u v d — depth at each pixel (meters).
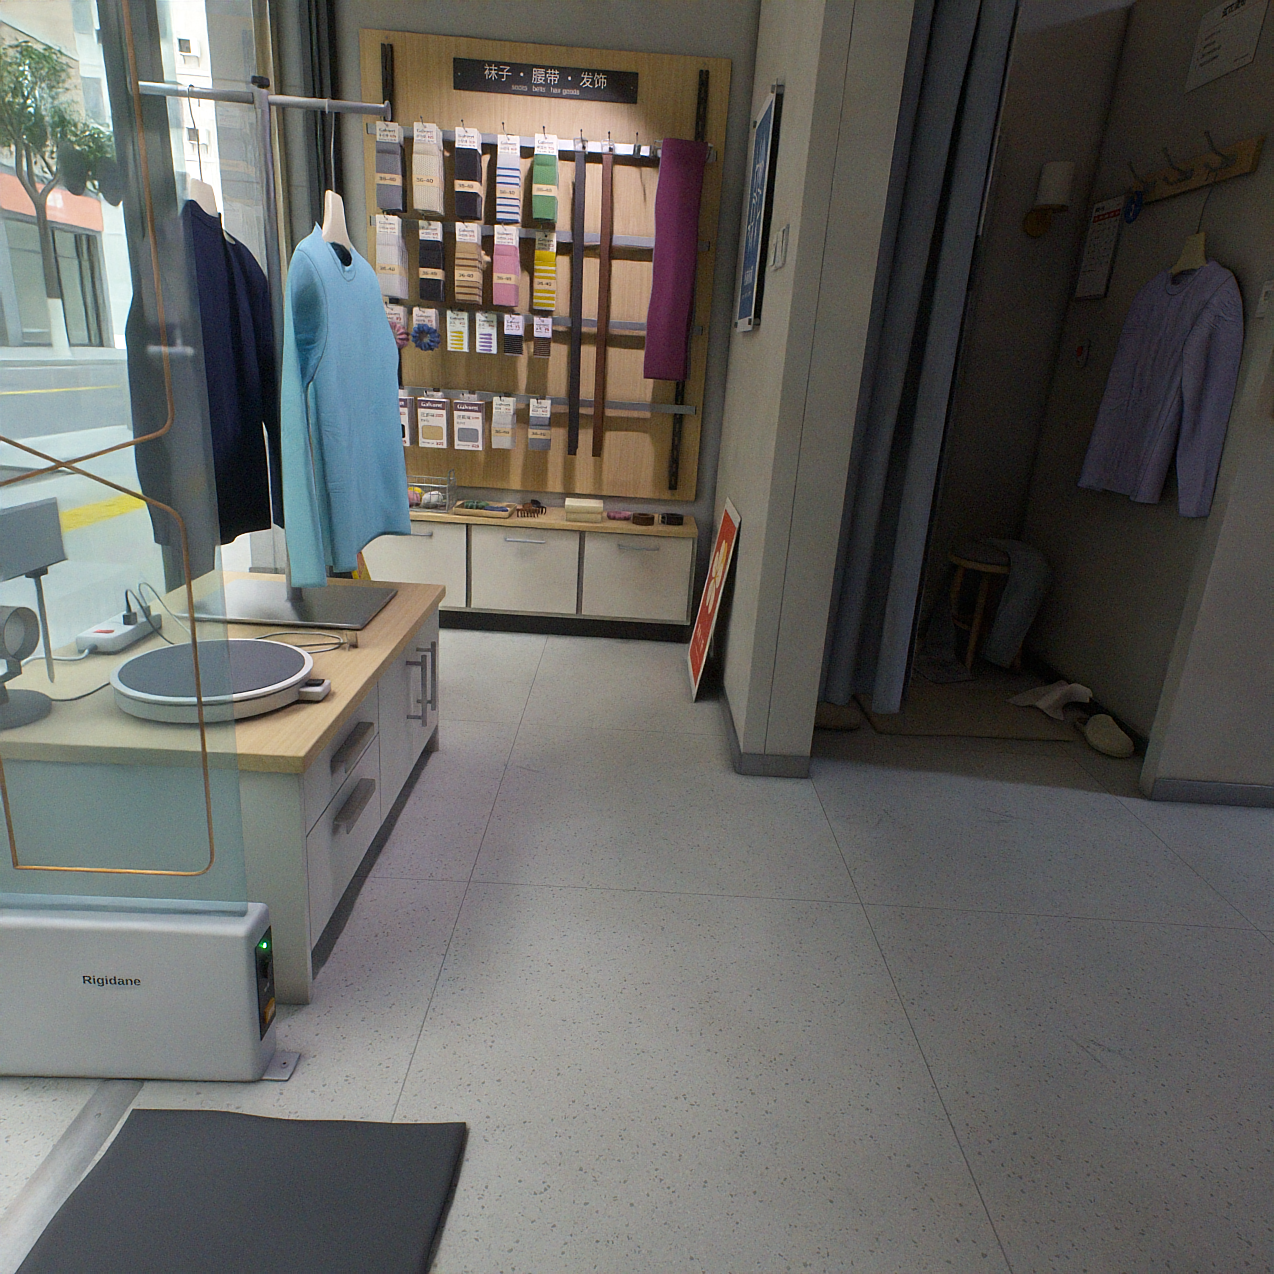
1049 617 3.258
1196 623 2.237
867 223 1.960
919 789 2.342
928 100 1.984
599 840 1.995
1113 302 2.974
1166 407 2.427
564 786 2.228
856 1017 1.514
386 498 2.080
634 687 2.911
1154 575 2.641
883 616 2.441
